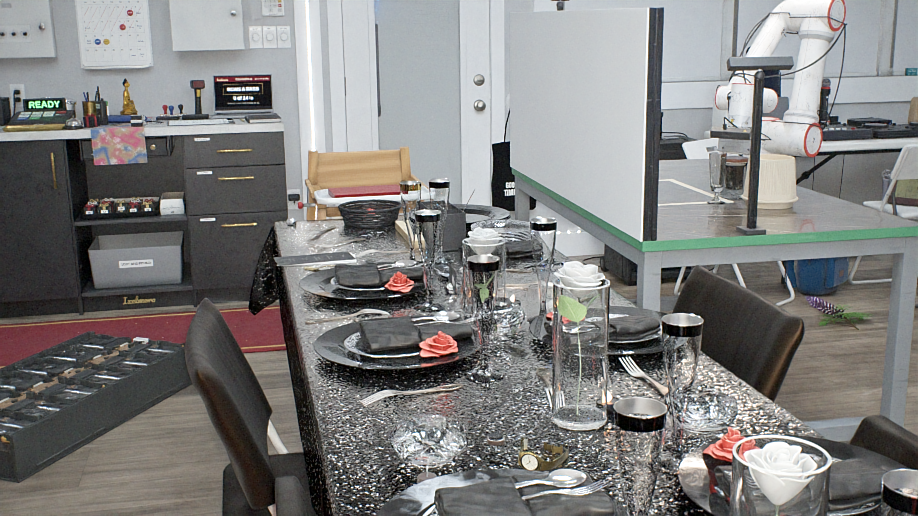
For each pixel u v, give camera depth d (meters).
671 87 5.937
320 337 2.036
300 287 2.422
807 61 3.411
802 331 1.970
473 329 2.073
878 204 5.108
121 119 5.008
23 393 3.528
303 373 1.937
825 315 4.648
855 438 1.544
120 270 5.012
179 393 3.896
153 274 5.052
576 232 6.020
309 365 1.931
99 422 3.491
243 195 4.977
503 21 5.645
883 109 6.283
